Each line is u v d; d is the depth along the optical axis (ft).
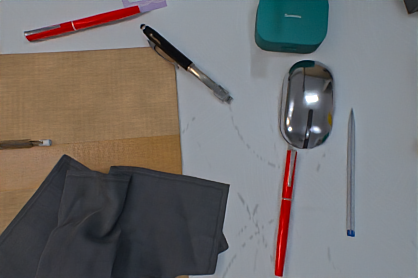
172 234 1.270
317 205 1.313
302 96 1.300
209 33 1.435
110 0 1.459
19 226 1.280
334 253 1.284
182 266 1.233
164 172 1.318
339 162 1.342
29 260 1.244
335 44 1.427
